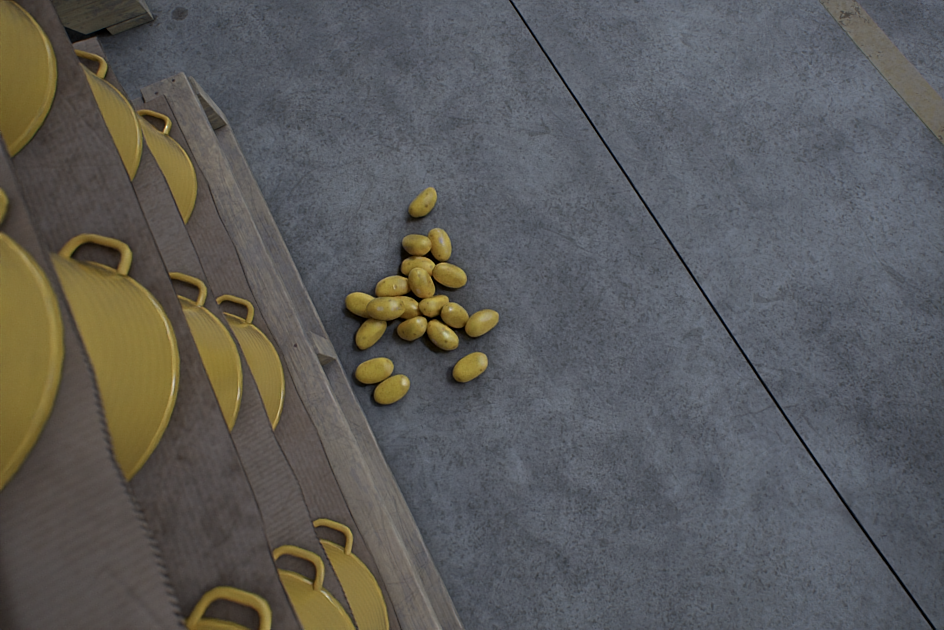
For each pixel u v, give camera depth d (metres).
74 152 0.537
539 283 0.934
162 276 0.506
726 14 1.079
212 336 0.581
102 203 0.524
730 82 1.039
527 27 1.075
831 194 0.979
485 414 0.876
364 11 1.078
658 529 0.832
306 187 0.979
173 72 1.039
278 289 0.785
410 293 0.928
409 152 0.998
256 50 1.053
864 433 0.871
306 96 1.028
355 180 0.983
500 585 0.811
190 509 0.453
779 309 0.923
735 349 0.905
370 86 1.034
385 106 1.023
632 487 0.848
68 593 0.317
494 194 0.977
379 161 0.993
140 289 0.491
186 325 0.494
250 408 0.605
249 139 1.004
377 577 0.682
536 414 0.876
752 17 1.077
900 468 0.858
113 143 0.543
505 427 0.871
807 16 1.077
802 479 0.852
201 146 0.844
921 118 1.018
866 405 0.882
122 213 0.521
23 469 0.334
